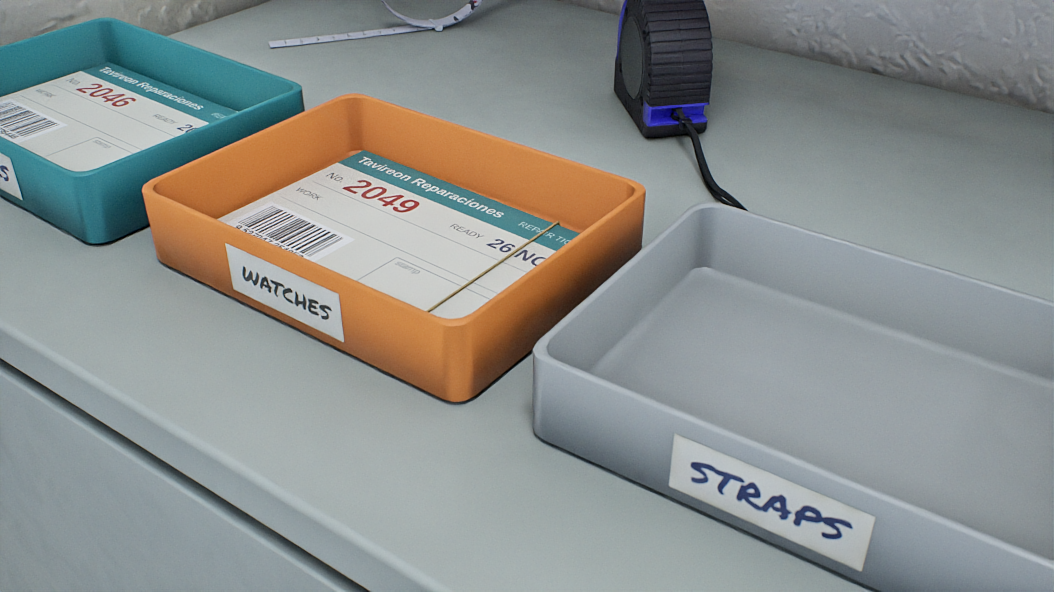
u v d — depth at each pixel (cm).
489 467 33.7
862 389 36.4
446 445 34.6
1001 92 59.2
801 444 34.1
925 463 33.3
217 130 47.6
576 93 59.3
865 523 28.4
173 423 35.5
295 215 45.7
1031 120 56.2
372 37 66.8
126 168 44.5
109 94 55.9
